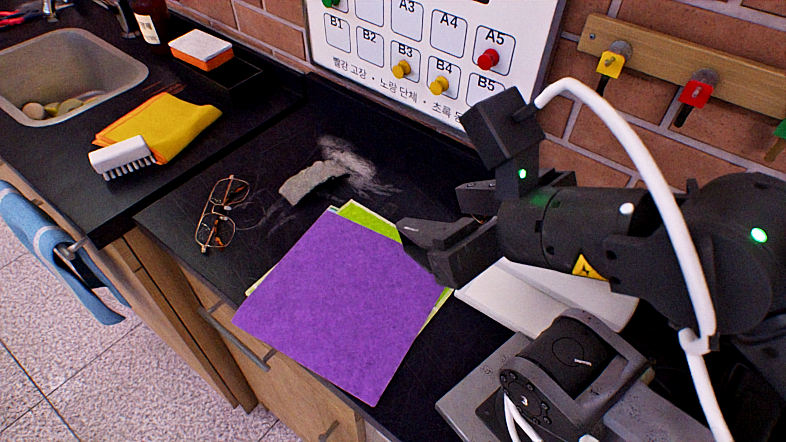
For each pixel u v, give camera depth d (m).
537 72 0.556
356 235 0.673
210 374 1.123
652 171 0.196
